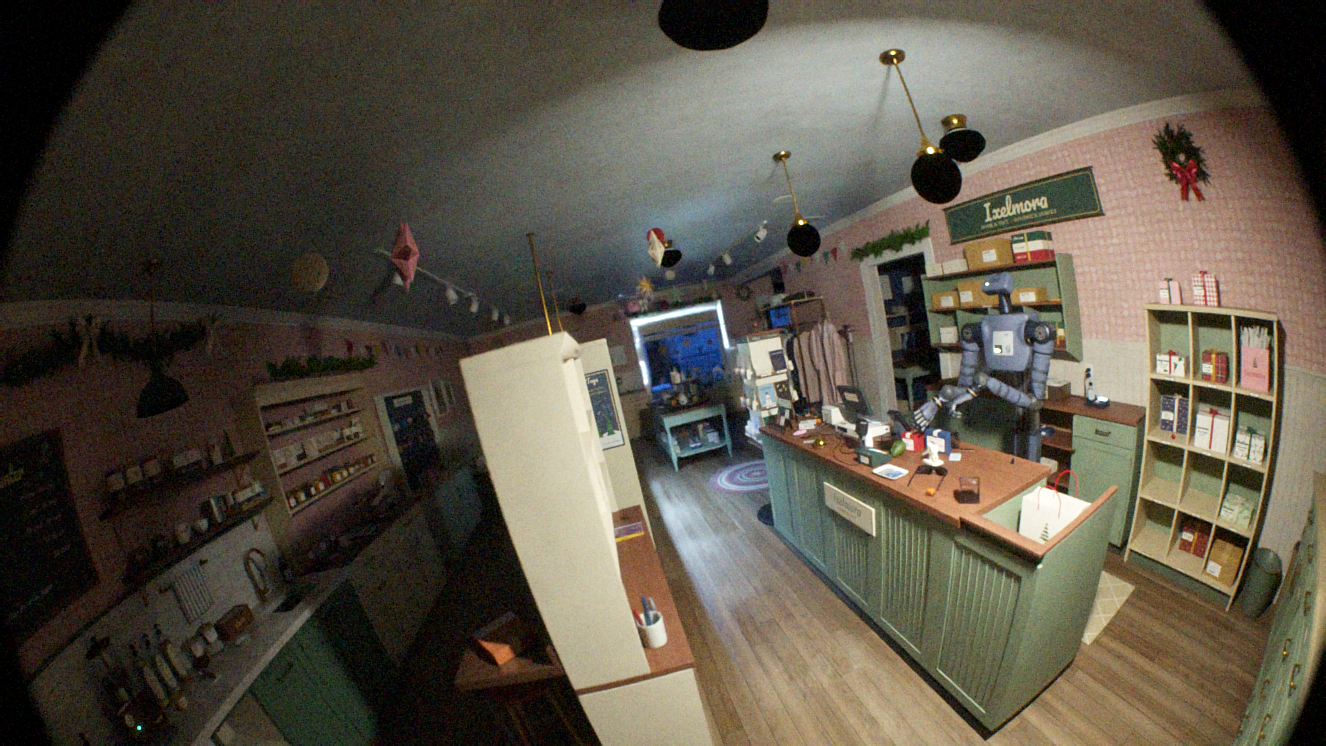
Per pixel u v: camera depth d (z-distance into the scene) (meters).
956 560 1.275
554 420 0.873
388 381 4.088
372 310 3.318
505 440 0.862
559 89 1.182
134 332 0.853
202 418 1.413
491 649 1.017
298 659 1.317
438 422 5.391
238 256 1.228
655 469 5.884
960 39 0.866
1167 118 0.577
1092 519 0.920
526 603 1.311
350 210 1.465
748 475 4.817
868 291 4.214
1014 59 0.879
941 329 3.103
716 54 1.122
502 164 1.647
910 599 1.599
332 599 1.751
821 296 5.144
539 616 1.223
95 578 0.450
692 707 1.082
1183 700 0.532
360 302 2.927
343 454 2.946
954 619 1.304
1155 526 1.408
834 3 0.806
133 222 0.465
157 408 0.900
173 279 0.961
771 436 2.867
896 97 1.440
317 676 1.394
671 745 1.103
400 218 1.796
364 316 3.401
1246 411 0.648
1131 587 1.294
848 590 2.189
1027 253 1.979
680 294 5.724
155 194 0.476
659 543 3.658
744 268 7.190
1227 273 0.613
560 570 0.935
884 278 5.121
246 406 1.720
